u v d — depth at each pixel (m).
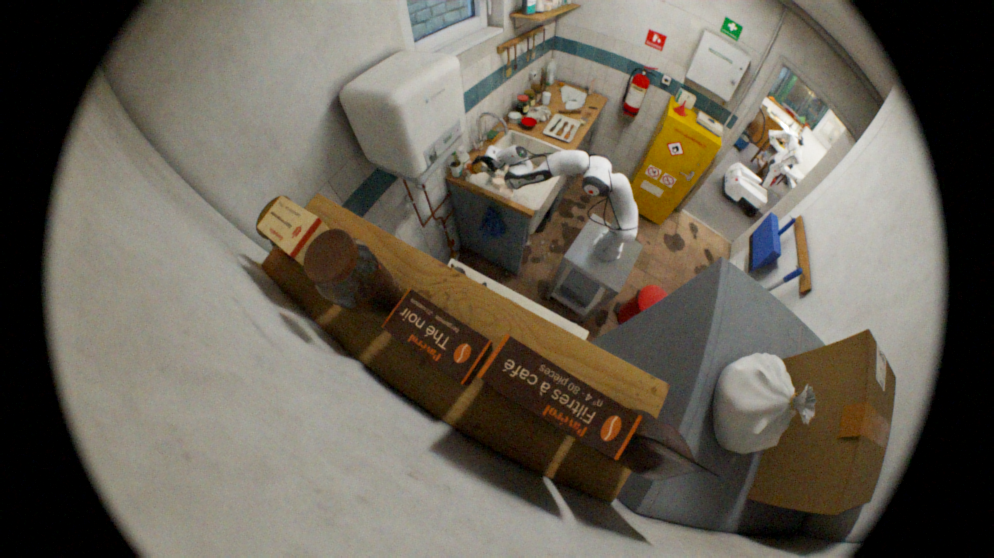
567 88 2.076
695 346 0.388
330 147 0.813
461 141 1.065
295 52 0.470
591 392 0.193
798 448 0.191
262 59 0.395
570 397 0.192
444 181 1.661
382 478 0.120
